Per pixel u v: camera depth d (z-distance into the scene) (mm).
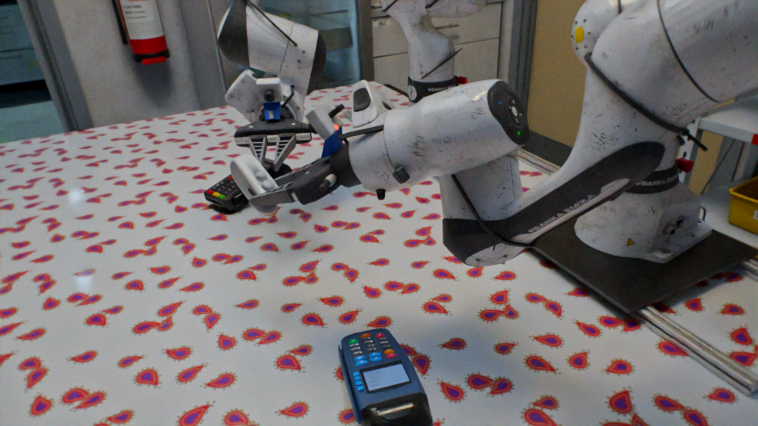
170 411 612
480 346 688
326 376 651
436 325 727
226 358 685
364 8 2038
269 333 725
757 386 598
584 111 463
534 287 794
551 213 503
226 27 845
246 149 1346
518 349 680
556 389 620
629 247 804
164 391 640
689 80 398
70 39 2125
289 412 605
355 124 575
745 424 568
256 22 852
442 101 519
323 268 860
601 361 657
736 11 361
